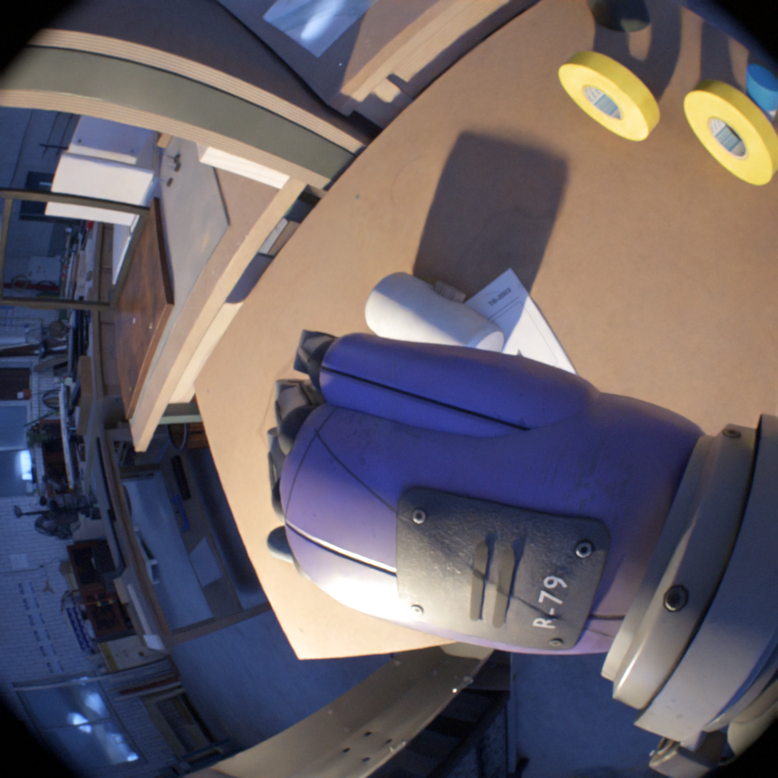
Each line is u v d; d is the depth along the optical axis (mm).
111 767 1992
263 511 492
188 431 1726
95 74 162
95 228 2178
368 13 324
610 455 57
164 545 2982
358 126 464
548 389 68
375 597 82
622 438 58
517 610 61
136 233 773
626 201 225
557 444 62
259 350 487
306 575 105
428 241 330
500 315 292
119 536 1462
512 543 61
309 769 541
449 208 316
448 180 316
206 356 819
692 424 58
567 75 188
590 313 249
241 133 311
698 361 202
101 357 1807
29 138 3172
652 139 203
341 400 88
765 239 158
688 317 205
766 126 98
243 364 512
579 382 69
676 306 210
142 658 3461
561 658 940
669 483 52
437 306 268
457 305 269
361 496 78
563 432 63
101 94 184
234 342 528
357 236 382
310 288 425
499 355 78
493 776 765
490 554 63
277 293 464
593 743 801
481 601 65
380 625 370
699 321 200
